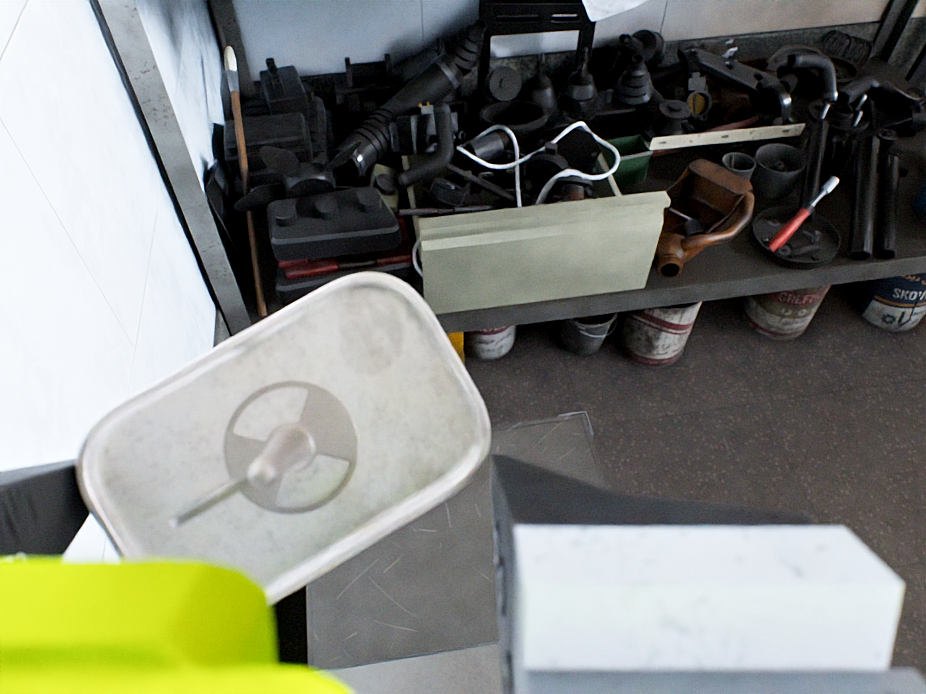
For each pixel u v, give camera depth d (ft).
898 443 4.998
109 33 2.904
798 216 4.710
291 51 5.482
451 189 4.588
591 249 4.224
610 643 0.236
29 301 1.963
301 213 4.279
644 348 5.303
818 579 0.231
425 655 1.344
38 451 1.906
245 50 5.421
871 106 5.314
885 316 5.563
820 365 5.433
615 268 4.387
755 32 5.965
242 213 5.086
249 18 5.240
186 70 4.161
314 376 0.455
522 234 4.068
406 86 5.024
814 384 5.324
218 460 0.449
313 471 0.454
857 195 4.757
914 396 5.243
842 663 0.237
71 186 2.339
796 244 4.789
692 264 4.699
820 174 4.910
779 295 5.283
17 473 0.398
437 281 4.234
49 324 2.062
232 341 0.438
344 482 0.453
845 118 5.332
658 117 5.581
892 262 4.701
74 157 2.394
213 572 0.172
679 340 5.236
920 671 4.066
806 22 5.966
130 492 0.443
